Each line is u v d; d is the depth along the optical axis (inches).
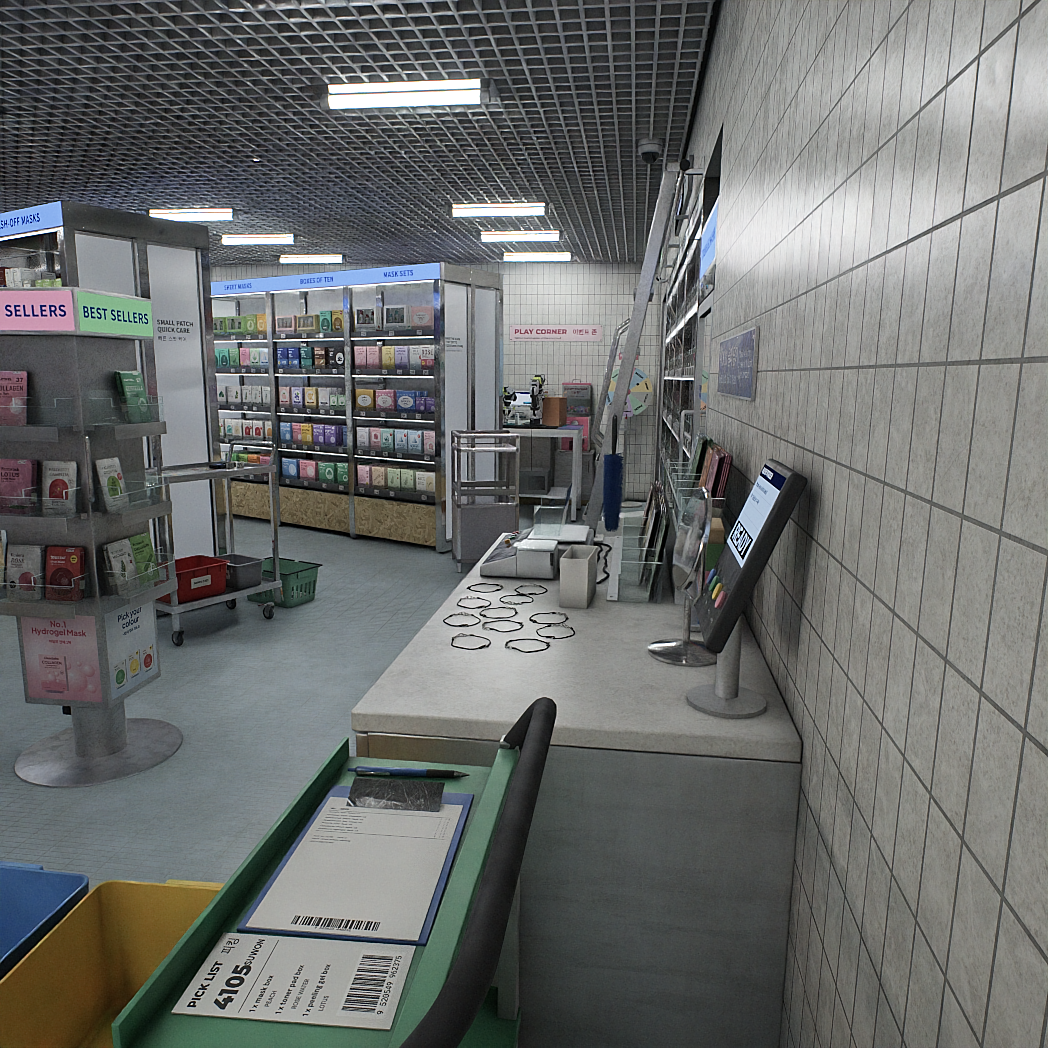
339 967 24.66
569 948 44.37
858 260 33.64
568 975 44.69
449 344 238.81
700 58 119.60
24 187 210.26
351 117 150.84
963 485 22.14
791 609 44.77
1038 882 17.43
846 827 32.34
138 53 119.97
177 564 169.62
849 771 32.20
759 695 45.59
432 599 194.97
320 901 27.55
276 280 267.06
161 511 110.57
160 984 23.09
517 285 340.69
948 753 22.49
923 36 26.69
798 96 48.24
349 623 175.54
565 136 159.50
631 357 133.20
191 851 91.44
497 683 47.64
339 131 159.71
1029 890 17.80
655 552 67.38
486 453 260.26
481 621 59.60
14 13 107.84
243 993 23.58
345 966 24.70
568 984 44.79
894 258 28.88
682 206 165.06
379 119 150.69
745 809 41.48
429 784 34.29
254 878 28.81
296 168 189.28
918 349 26.07
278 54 120.11
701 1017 44.03
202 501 185.32
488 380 256.71
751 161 68.29
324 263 350.20
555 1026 45.41
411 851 30.49
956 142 23.53
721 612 40.72
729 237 83.17
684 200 158.04
